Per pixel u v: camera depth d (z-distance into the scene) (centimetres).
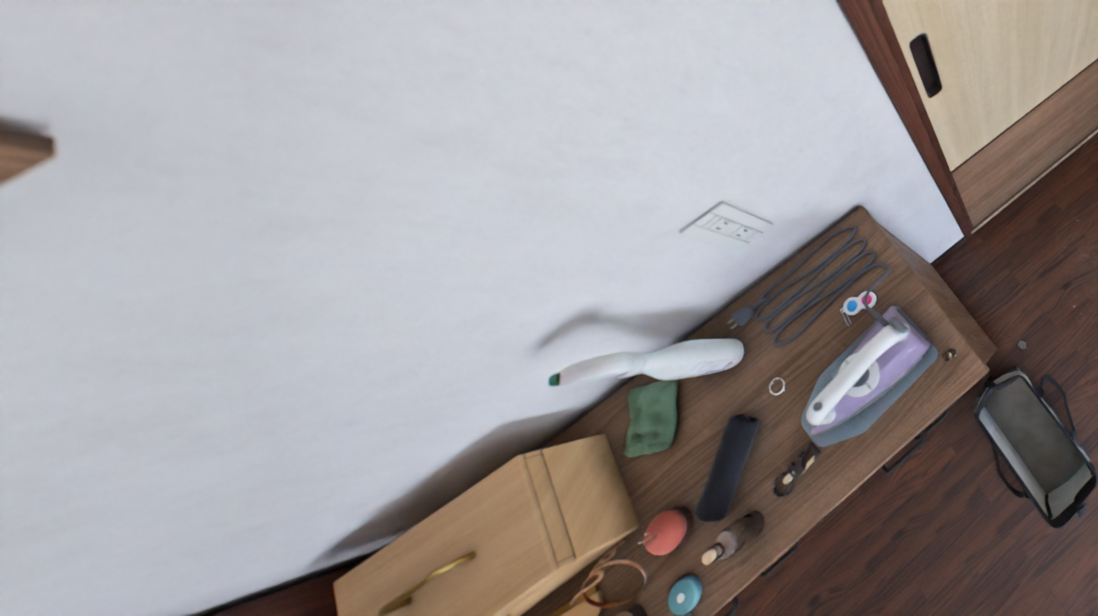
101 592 38.9
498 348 48.3
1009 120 100.4
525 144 34.1
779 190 60.7
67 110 19.9
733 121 46.0
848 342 71.0
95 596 38.8
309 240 29.6
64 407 27.7
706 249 59.8
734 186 53.9
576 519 57.5
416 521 63.0
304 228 28.9
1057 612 121.6
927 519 130.5
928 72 67.2
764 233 66.4
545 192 38.2
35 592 35.1
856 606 124.6
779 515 63.6
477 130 31.2
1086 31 91.2
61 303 24.3
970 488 132.5
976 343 89.7
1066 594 122.8
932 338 70.5
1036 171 154.5
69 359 26.2
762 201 60.0
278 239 28.4
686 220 52.8
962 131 87.9
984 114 88.8
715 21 36.7
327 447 43.2
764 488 64.9
